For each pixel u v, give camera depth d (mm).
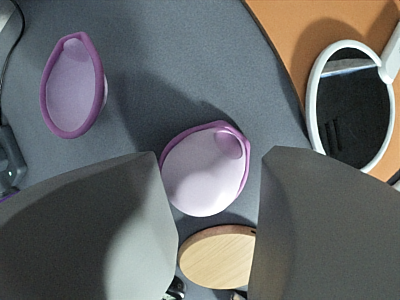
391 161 100
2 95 120
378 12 64
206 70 105
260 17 87
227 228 128
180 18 96
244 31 96
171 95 111
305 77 94
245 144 107
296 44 89
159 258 63
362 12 69
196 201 94
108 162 53
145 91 112
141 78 109
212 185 91
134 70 108
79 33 73
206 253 132
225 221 133
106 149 125
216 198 93
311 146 112
